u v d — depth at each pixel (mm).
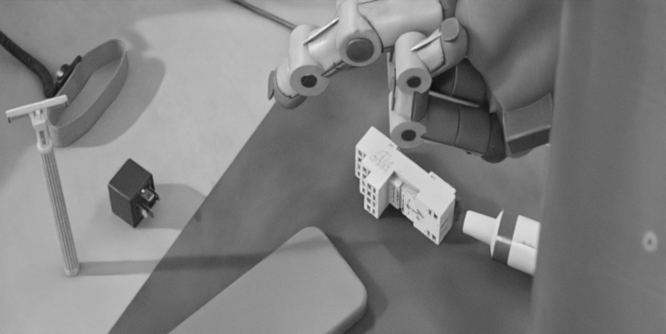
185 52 1018
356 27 695
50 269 895
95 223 919
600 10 306
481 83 744
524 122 684
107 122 975
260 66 1010
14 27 1034
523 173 945
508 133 685
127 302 879
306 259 885
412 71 678
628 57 299
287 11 1046
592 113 312
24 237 911
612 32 303
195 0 1053
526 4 673
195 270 893
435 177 906
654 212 301
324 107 982
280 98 744
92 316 873
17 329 866
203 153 957
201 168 949
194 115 979
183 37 1028
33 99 988
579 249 320
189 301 878
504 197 932
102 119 977
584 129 315
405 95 698
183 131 970
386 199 919
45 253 903
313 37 719
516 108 690
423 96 696
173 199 932
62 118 977
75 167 949
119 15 1042
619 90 303
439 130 718
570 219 323
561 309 328
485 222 887
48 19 1039
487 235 886
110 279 891
